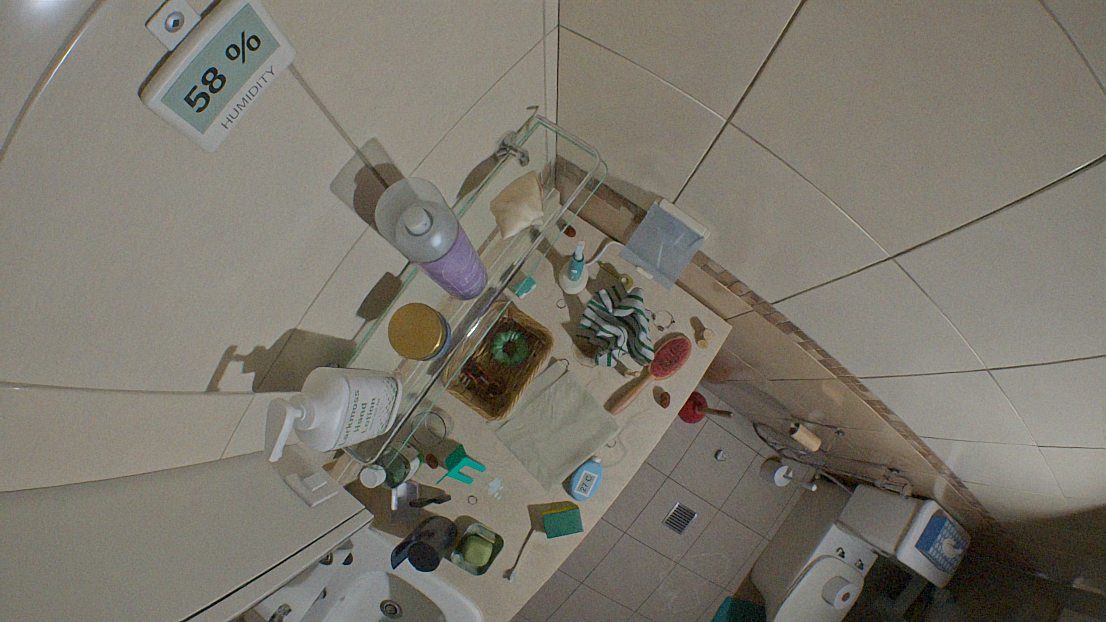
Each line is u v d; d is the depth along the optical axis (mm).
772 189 463
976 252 275
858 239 414
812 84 297
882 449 871
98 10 75
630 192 723
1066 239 165
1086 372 194
